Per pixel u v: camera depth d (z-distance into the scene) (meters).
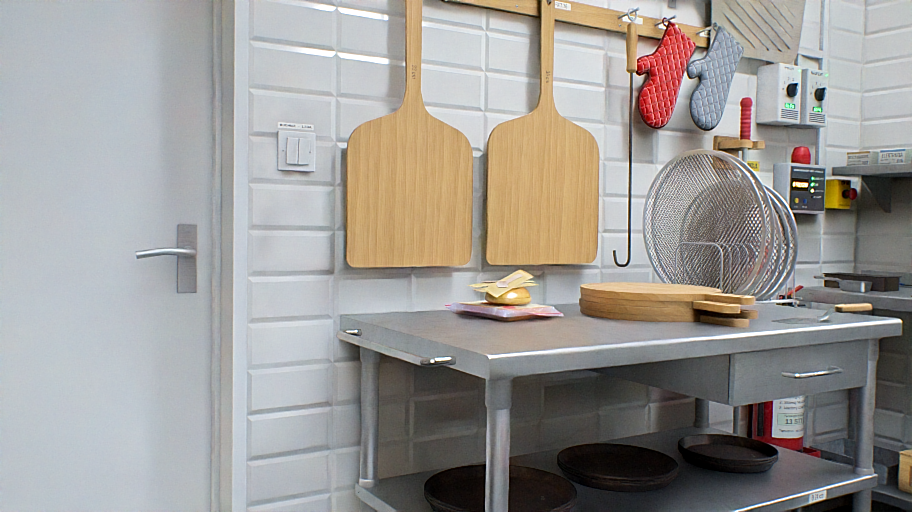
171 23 1.726
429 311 1.934
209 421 1.809
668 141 2.367
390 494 1.762
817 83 2.584
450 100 1.972
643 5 2.290
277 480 1.786
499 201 2.012
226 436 1.750
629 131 2.185
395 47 1.887
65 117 1.628
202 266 1.785
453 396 2.017
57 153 1.623
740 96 2.522
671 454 2.105
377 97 1.869
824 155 2.759
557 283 2.174
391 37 1.881
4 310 1.588
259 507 1.767
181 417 1.776
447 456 2.017
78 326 1.659
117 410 1.706
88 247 1.662
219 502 1.800
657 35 2.299
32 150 1.600
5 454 1.600
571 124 2.119
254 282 1.737
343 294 1.848
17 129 1.584
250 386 1.744
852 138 2.839
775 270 2.000
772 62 2.570
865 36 2.840
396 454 1.940
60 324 1.641
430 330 1.602
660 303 1.800
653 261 2.214
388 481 1.849
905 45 2.722
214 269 1.775
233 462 1.718
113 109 1.674
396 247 1.867
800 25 2.584
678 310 1.800
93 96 1.653
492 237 2.006
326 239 1.820
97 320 1.677
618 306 1.830
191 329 1.779
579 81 2.181
